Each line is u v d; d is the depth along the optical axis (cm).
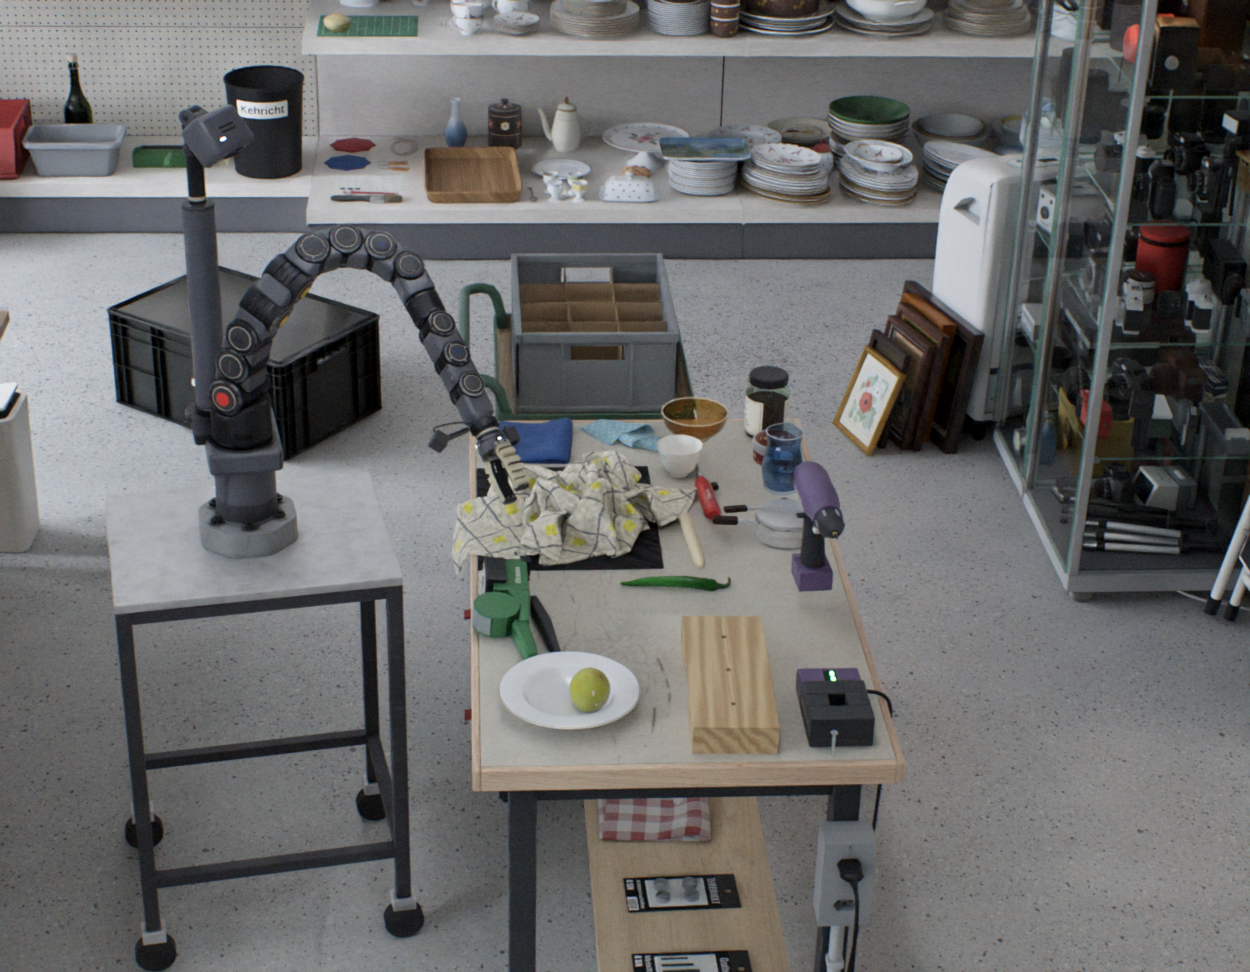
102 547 517.6
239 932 395.7
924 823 429.3
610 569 353.7
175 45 714.7
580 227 679.0
